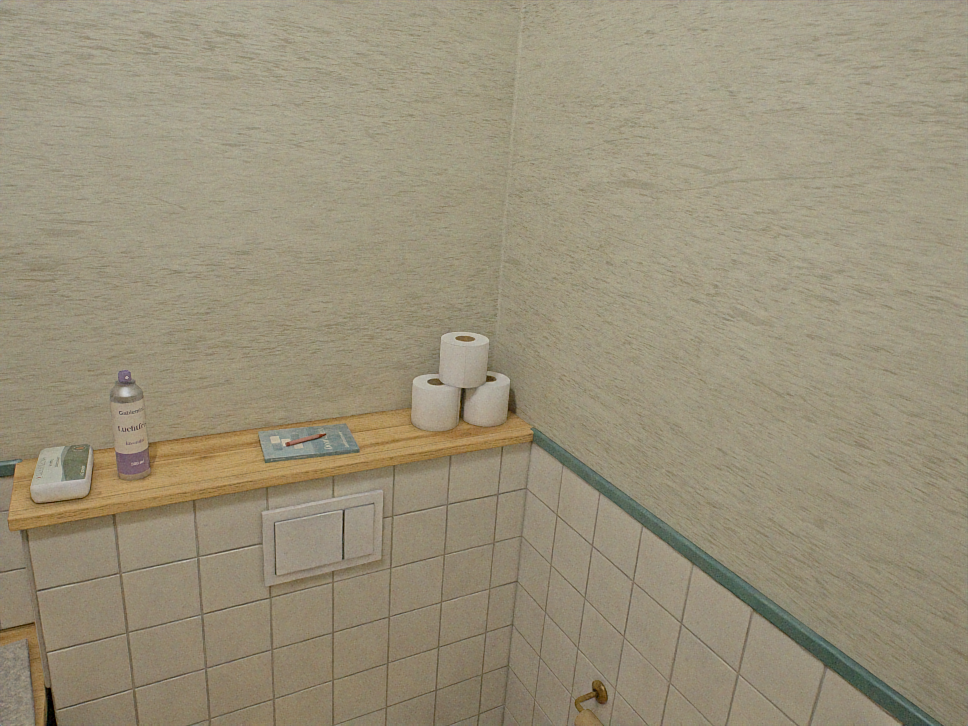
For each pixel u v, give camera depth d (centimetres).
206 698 143.2
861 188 88.5
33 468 128.7
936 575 85.0
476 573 167.7
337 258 148.3
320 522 140.9
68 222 123.2
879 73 85.1
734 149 105.1
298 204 140.9
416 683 169.9
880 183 86.3
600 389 139.3
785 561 104.2
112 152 123.0
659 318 122.7
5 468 129.5
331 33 133.7
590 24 131.2
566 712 160.7
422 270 158.6
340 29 134.2
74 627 125.5
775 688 107.1
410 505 152.1
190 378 141.8
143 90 122.2
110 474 128.6
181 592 133.1
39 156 118.2
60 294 126.1
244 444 143.8
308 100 135.6
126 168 124.7
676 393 120.8
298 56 132.2
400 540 153.8
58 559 120.3
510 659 182.1
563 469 152.1
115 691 133.2
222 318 141.0
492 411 159.6
